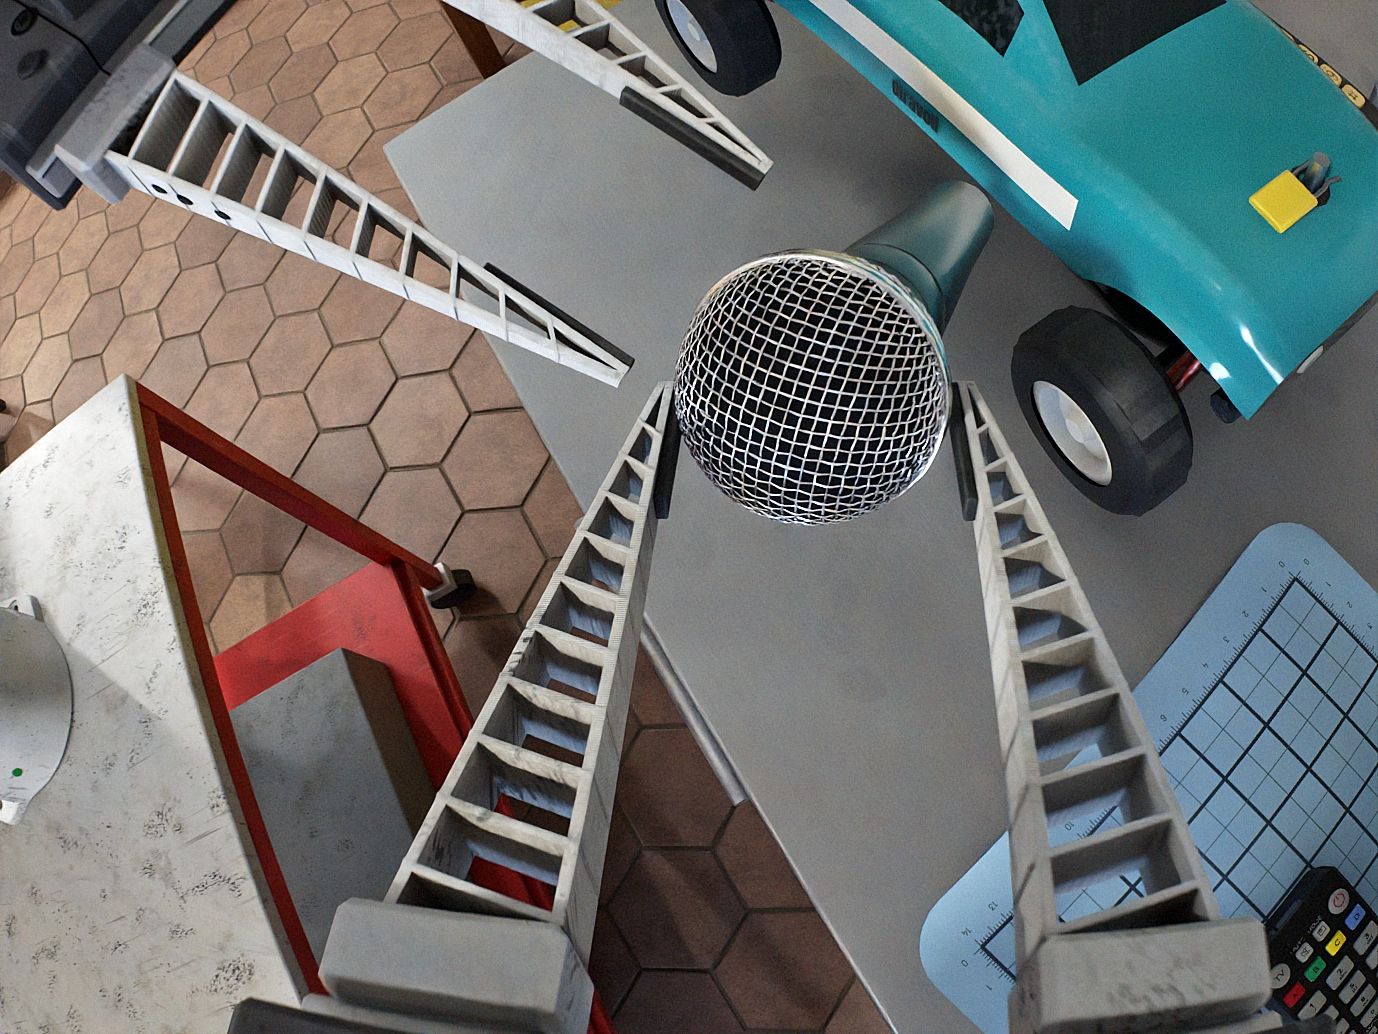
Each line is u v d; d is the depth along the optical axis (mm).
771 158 421
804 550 361
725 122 176
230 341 1619
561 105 459
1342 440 324
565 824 1222
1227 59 250
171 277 1717
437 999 92
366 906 100
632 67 177
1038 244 380
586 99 457
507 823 111
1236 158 239
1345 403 328
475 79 1697
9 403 1740
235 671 1152
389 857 929
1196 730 305
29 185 157
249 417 1555
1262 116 241
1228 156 240
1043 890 97
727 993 1111
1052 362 271
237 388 1579
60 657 629
